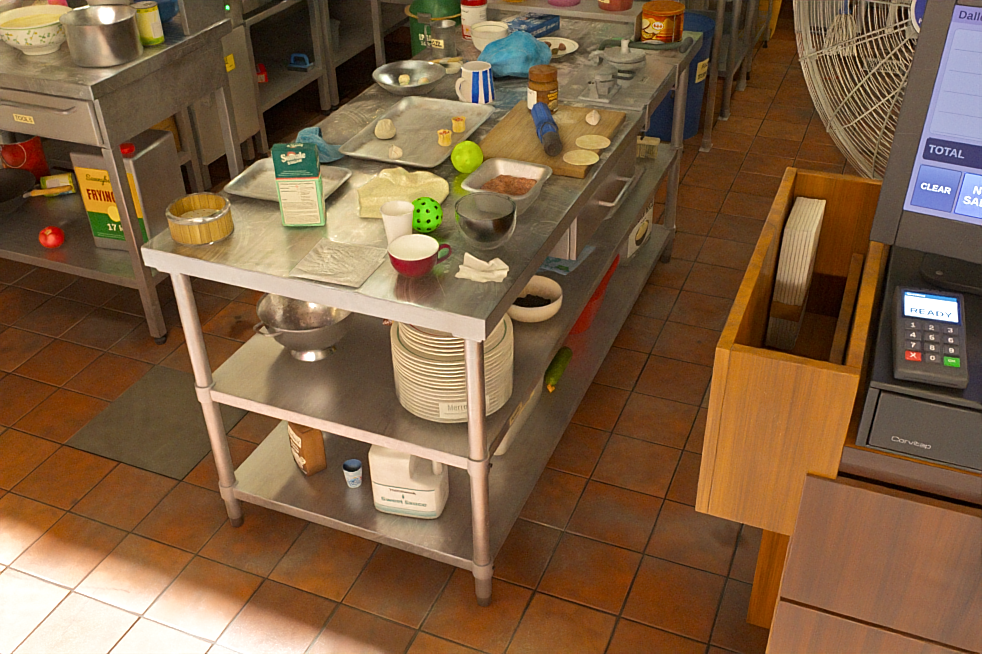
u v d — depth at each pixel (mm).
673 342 3131
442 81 2796
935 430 1141
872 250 1390
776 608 1413
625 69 2815
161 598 2310
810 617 1371
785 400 1204
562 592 2295
